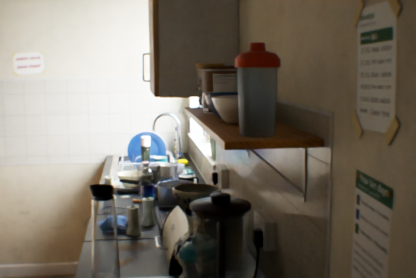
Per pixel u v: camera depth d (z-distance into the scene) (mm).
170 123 4096
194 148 3711
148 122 4075
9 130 3955
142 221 2276
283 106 1480
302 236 1336
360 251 985
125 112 4044
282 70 1480
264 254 1741
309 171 1271
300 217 1349
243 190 2058
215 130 1326
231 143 1140
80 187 4075
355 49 988
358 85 979
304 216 1316
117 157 3934
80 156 4045
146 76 4028
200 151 3207
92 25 3932
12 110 3939
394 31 835
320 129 1189
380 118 892
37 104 3956
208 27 2046
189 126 4010
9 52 3883
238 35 2065
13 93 3925
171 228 1932
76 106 3993
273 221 1592
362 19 950
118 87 4013
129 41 3980
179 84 2061
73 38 3927
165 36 2031
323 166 1175
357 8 965
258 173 1800
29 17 3869
